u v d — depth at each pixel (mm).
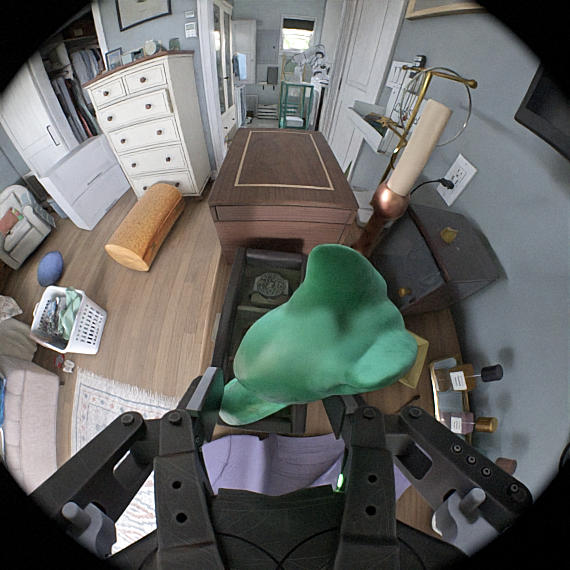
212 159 1648
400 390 243
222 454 185
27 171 1029
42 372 573
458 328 312
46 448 355
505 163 174
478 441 176
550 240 117
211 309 291
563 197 83
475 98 180
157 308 1125
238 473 172
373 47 468
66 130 938
